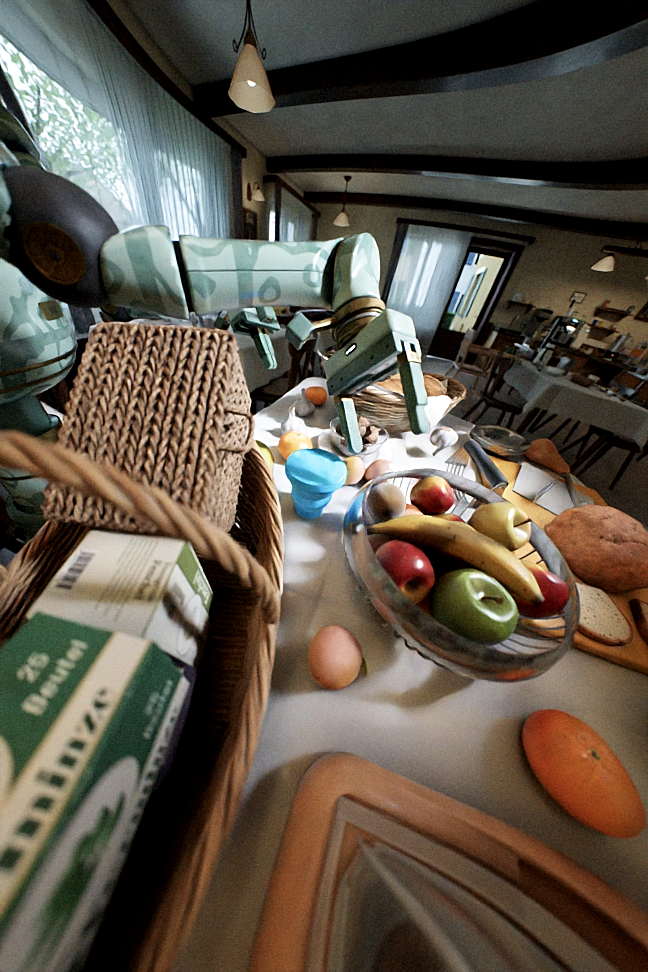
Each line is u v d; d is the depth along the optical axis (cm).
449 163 238.1
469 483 32.4
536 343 417.9
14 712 6.8
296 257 21.8
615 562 26.3
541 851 11.9
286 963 8.9
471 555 20.7
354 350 25.5
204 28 142.3
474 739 18.6
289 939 9.3
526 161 215.7
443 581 19.8
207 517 16.7
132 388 17.1
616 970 10.9
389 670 22.5
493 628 15.9
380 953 9.9
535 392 173.0
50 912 5.2
